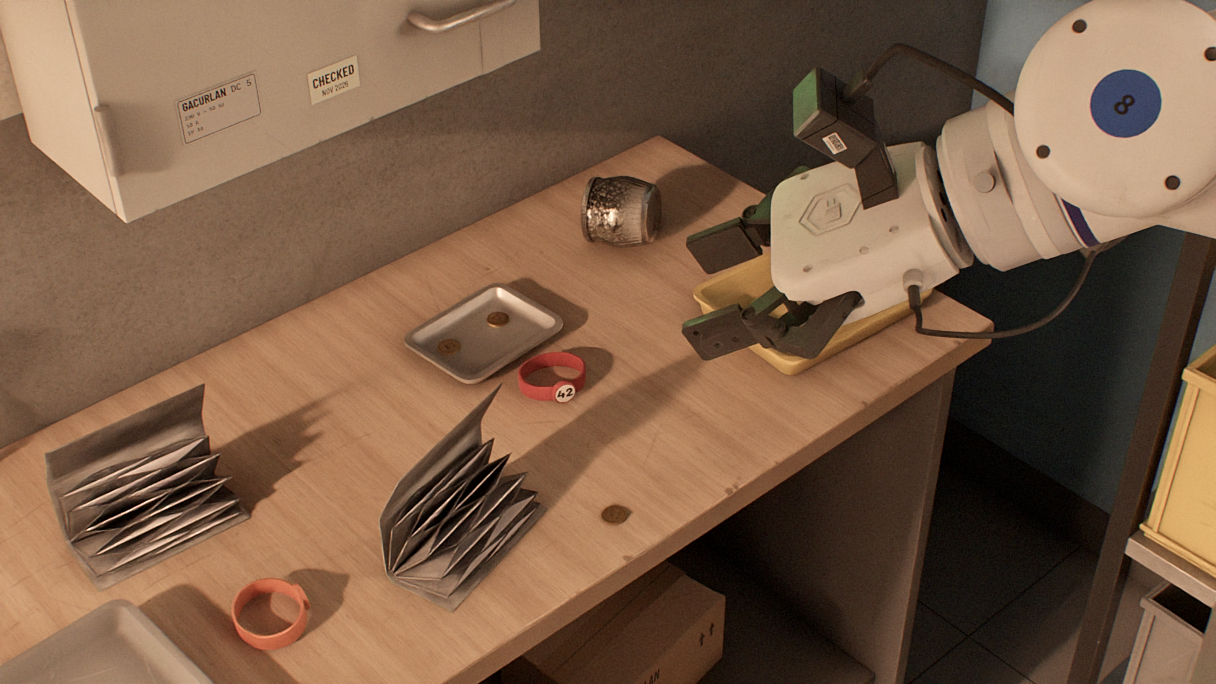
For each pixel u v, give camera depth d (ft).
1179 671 6.950
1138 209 2.292
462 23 4.552
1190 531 6.284
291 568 4.614
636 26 6.093
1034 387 8.543
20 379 4.972
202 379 5.295
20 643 4.406
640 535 4.698
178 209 5.067
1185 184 2.255
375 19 4.501
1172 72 2.244
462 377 5.191
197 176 4.348
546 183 6.175
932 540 8.837
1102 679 7.480
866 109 2.920
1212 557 6.258
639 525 4.731
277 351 5.406
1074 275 7.991
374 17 4.495
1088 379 8.220
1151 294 7.671
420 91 4.742
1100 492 8.503
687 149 6.661
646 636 6.452
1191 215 2.412
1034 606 8.446
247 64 4.283
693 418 5.105
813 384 5.230
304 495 4.852
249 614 4.477
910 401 5.847
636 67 6.204
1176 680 6.988
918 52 2.790
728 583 7.203
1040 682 8.047
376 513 4.786
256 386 5.262
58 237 4.820
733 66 6.604
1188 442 6.095
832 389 5.208
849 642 6.836
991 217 2.869
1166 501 6.302
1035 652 8.200
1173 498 6.276
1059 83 2.309
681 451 4.983
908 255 2.939
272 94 4.385
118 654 4.353
